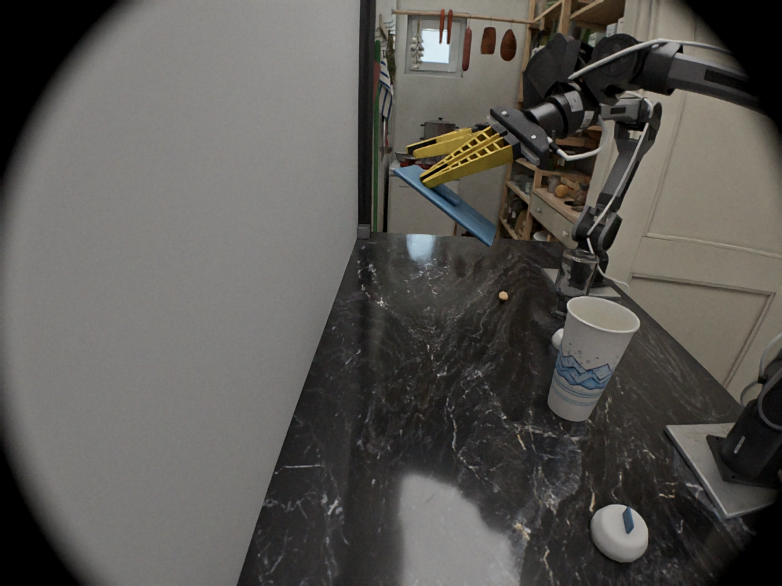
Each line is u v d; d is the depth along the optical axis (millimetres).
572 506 383
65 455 127
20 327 107
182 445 218
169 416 204
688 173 1140
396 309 753
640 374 597
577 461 438
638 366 617
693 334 1422
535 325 724
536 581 313
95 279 144
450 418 494
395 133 3204
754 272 1243
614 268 1323
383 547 340
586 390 465
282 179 392
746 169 1094
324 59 542
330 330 671
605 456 444
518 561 330
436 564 327
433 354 621
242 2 249
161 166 184
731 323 1374
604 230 801
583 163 2448
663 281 1336
